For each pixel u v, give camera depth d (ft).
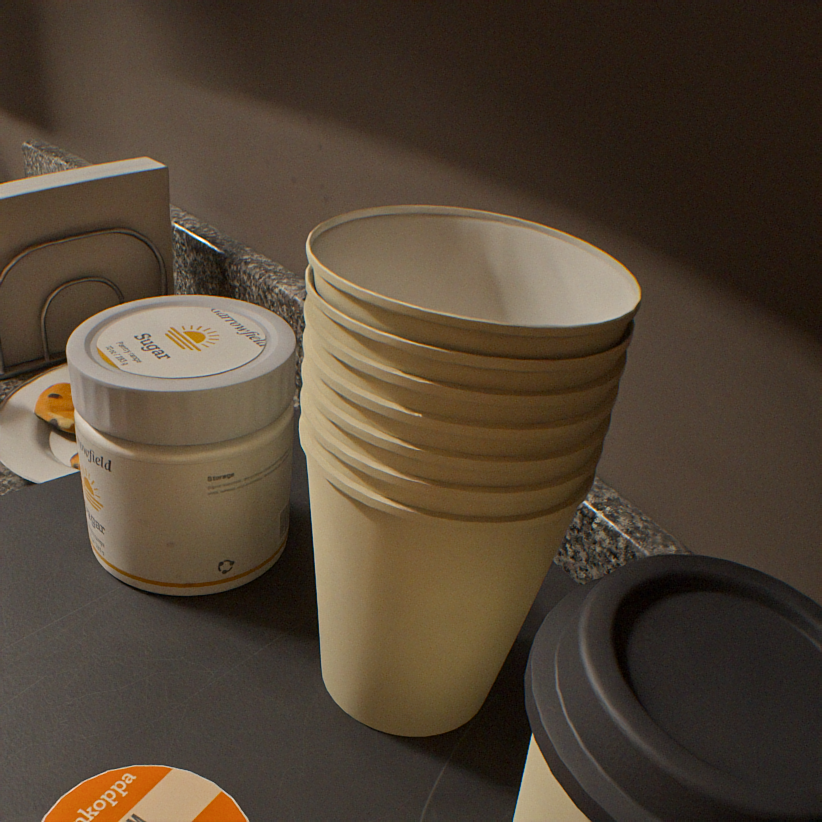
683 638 0.530
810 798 0.426
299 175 1.611
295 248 1.741
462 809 0.846
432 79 1.172
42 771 0.901
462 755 0.890
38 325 1.938
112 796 0.698
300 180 1.616
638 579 0.550
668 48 0.793
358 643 0.832
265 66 1.531
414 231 0.714
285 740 0.914
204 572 1.031
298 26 1.382
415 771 0.880
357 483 0.689
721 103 0.773
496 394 0.572
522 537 0.678
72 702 0.961
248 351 0.913
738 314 0.901
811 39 0.625
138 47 1.934
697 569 0.556
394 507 0.671
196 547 1.002
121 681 0.979
